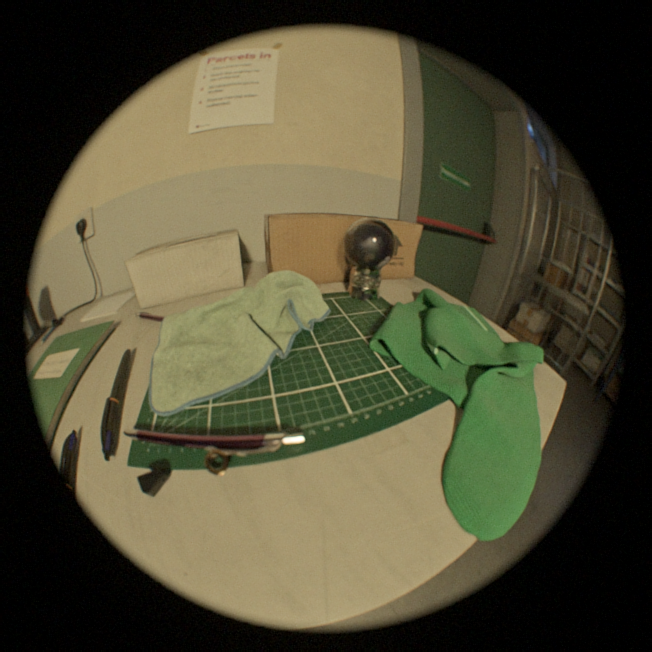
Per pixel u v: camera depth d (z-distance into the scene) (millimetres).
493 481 75
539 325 950
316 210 477
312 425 123
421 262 960
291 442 107
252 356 168
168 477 76
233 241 284
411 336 199
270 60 173
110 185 210
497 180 783
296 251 301
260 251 486
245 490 85
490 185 824
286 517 75
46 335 143
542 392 131
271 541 62
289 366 170
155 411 111
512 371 132
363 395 146
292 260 307
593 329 961
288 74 221
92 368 133
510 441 94
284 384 152
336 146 390
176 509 63
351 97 304
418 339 197
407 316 229
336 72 240
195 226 386
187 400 124
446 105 468
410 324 216
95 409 95
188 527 56
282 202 437
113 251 305
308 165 402
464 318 210
